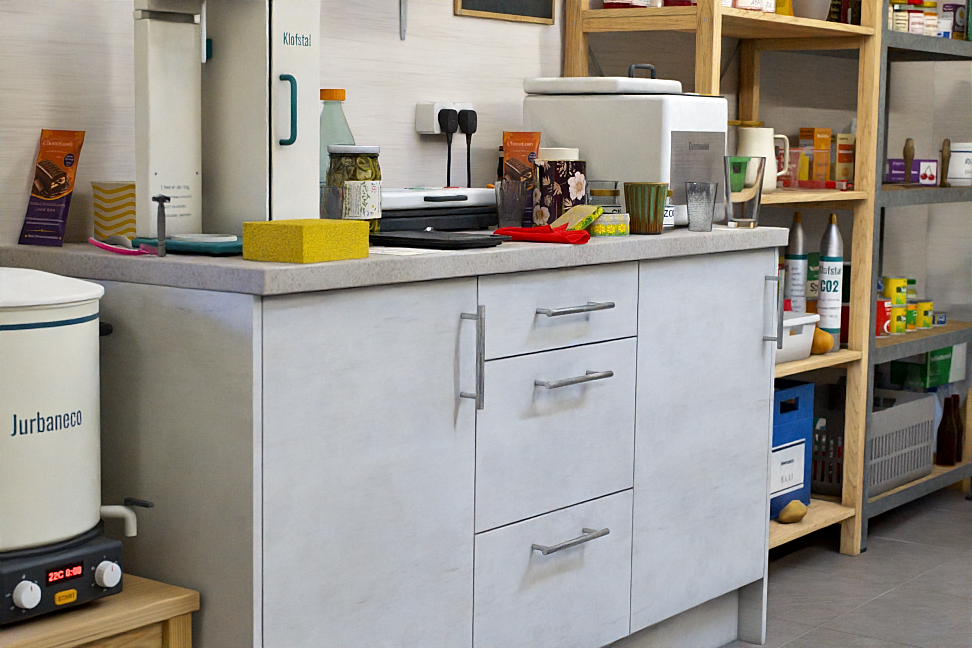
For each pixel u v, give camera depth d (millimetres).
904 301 4815
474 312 2746
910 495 4763
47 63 2737
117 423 2525
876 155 4393
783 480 4349
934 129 5694
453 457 2732
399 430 2615
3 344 2190
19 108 2700
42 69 2730
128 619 2318
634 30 3780
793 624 3844
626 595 3205
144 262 2460
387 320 2571
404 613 2662
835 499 4573
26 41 2700
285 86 2627
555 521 2988
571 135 3517
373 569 2592
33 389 2222
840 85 5106
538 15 3799
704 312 3359
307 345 2431
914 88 5556
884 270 5479
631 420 3168
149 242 2573
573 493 3027
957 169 5013
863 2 4338
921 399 4822
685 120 3436
